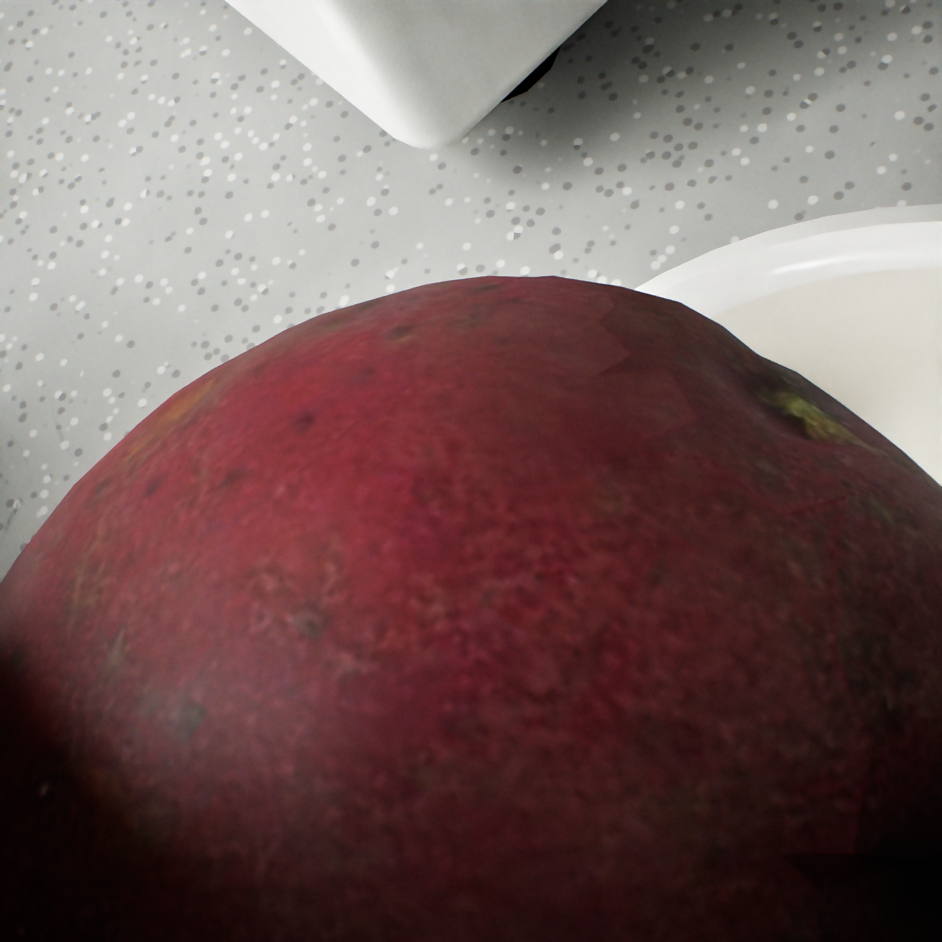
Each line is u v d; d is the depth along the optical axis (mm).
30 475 350
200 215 364
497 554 83
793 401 97
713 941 80
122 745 86
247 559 87
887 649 84
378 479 86
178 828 84
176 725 85
